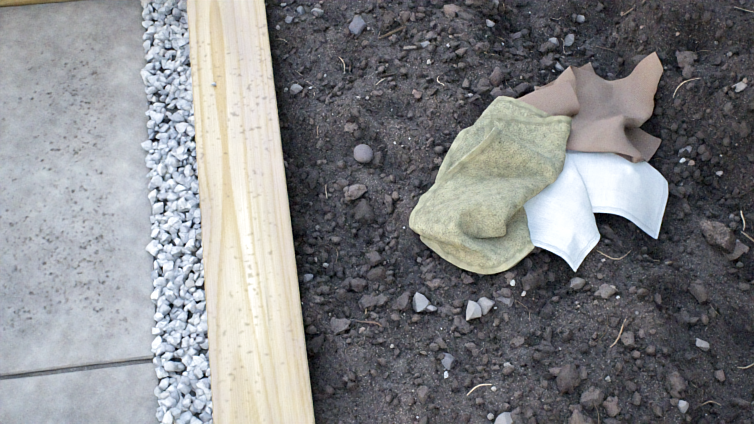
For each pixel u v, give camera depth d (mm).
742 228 1273
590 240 1204
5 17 2016
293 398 1096
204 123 1289
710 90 1330
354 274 1215
